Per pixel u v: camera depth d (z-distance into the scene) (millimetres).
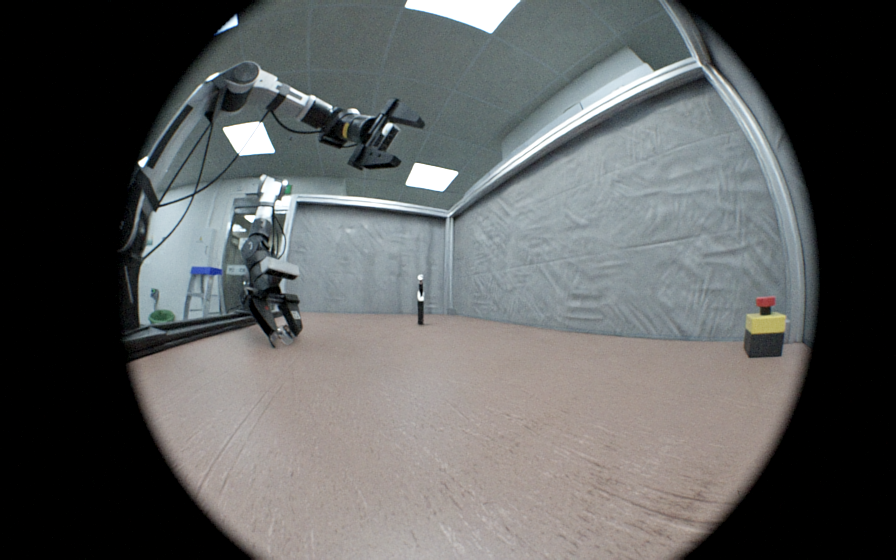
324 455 77
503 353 348
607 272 463
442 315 1136
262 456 53
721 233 204
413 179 2776
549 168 627
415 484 72
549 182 632
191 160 796
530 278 706
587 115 420
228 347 185
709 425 57
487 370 262
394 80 1132
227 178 1587
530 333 545
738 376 81
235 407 79
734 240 177
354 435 105
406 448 102
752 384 54
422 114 1571
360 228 1063
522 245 744
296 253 894
